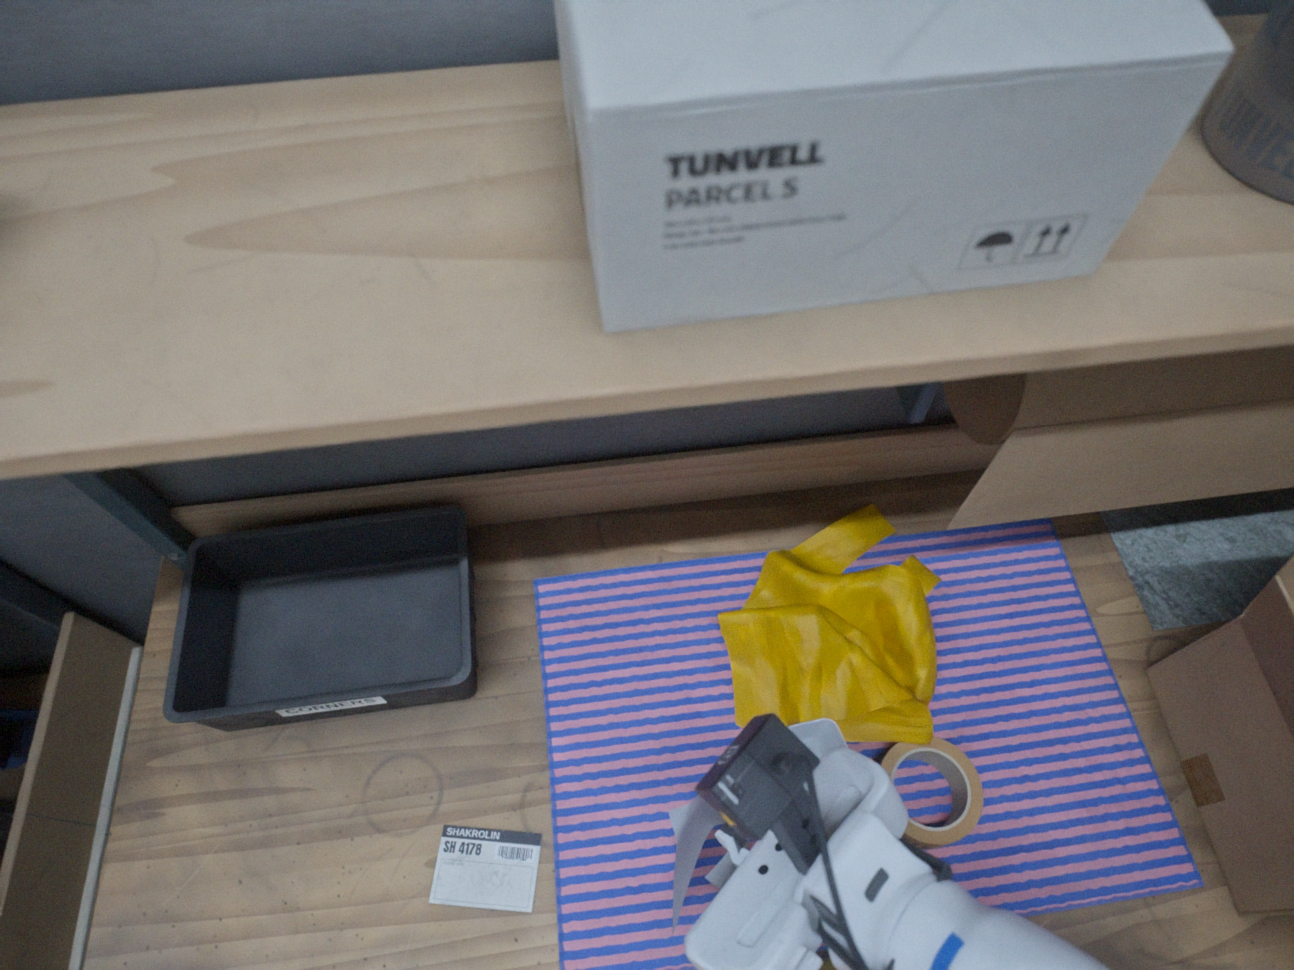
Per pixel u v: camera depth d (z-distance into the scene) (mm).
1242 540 1004
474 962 769
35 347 389
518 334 394
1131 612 956
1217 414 591
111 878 804
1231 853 795
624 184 318
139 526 860
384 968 766
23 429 364
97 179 452
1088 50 306
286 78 505
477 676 914
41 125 477
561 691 905
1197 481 692
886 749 873
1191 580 976
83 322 397
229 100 489
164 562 984
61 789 990
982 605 959
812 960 529
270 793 848
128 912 789
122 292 408
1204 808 832
